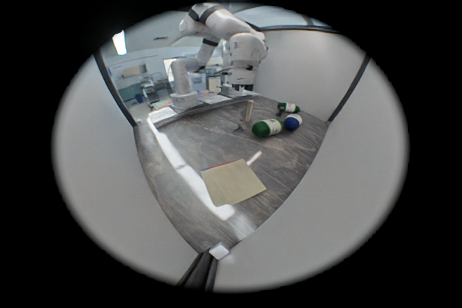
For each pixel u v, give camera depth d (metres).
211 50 0.295
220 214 0.196
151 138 0.371
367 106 0.117
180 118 0.478
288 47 0.383
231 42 0.149
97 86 0.149
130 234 0.063
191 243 0.141
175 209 0.195
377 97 0.083
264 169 0.288
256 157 0.320
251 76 0.227
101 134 0.135
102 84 0.184
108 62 1.958
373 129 0.078
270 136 0.398
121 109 0.333
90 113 0.110
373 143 0.068
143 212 0.123
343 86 0.340
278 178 0.266
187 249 0.117
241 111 0.550
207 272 0.062
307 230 0.068
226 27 0.119
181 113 0.461
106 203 0.069
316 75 0.412
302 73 0.463
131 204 0.112
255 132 0.361
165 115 0.437
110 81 0.219
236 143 0.362
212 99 0.588
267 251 0.074
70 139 0.054
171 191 0.228
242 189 0.236
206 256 0.098
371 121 0.089
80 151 0.068
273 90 0.699
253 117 0.505
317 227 0.061
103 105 0.176
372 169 0.053
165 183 0.242
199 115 0.506
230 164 0.282
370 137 0.079
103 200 0.067
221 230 0.168
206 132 0.403
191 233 0.158
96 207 0.051
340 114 0.364
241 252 0.102
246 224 0.179
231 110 0.555
